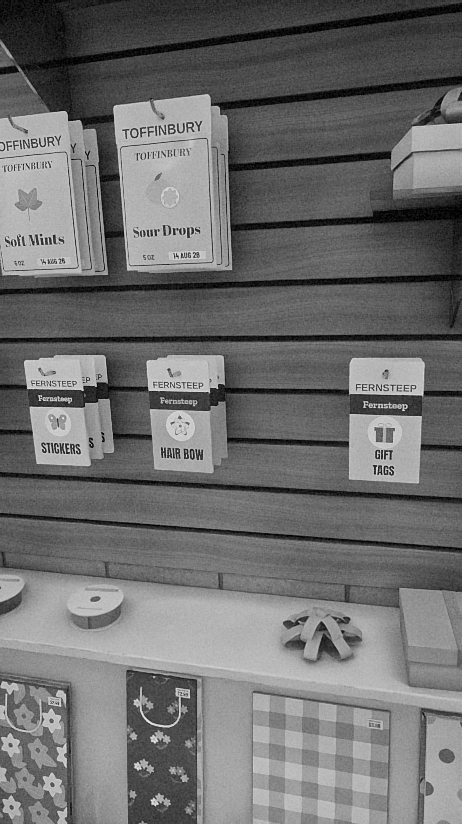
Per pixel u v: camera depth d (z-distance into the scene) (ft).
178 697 2.830
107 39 2.564
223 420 2.749
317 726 2.696
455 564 2.769
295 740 2.728
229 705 2.813
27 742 3.040
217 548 3.065
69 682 3.022
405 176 1.958
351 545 2.877
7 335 3.056
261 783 2.790
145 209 2.314
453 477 2.669
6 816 3.100
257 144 2.520
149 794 2.909
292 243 2.587
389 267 2.513
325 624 2.596
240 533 3.043
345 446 2.771
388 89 2.378
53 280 2.914
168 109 2.230
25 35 2.315
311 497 2.864
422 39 2.275
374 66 2.338
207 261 2.327
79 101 2.661
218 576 3.156
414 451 2.317
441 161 1.812
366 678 2.448
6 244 2.511
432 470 2.685
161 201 2.286
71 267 2.476
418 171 1.827
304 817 2.750
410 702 2.362
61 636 2.811
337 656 2.564
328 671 2.498
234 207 2.609
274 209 2.569
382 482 2.757
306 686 2.464
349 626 2.664
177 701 2.833
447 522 2.728
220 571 3.095
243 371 2.789
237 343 2.762
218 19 2.435
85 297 2.894
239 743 2.819
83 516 3.222
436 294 2.493
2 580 3.157
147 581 3.274
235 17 2.418
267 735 2.761
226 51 2.458
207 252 2.315
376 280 2.573
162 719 2.860
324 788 2.713
